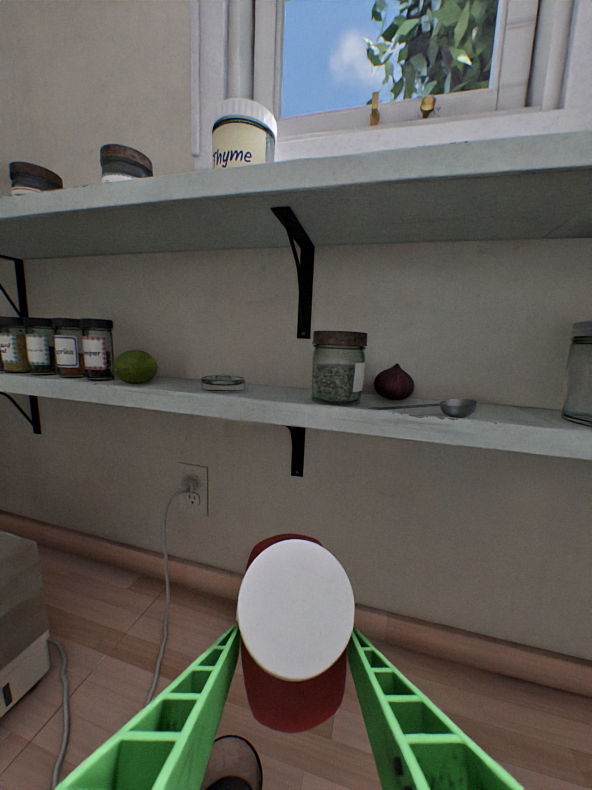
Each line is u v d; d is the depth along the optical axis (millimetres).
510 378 451
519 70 428
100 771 60
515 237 411
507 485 476
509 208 329
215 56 469
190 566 656
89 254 597
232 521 626
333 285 497
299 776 379
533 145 253
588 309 412
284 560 129
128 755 65
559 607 485
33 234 486
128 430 660
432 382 481
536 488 466
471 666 524
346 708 455
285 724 121
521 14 417
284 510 590
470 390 468
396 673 94
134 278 594
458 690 485
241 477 603
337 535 568
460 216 356
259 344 547
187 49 496
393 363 492
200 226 426
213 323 565
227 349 566
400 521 532
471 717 449
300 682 121
